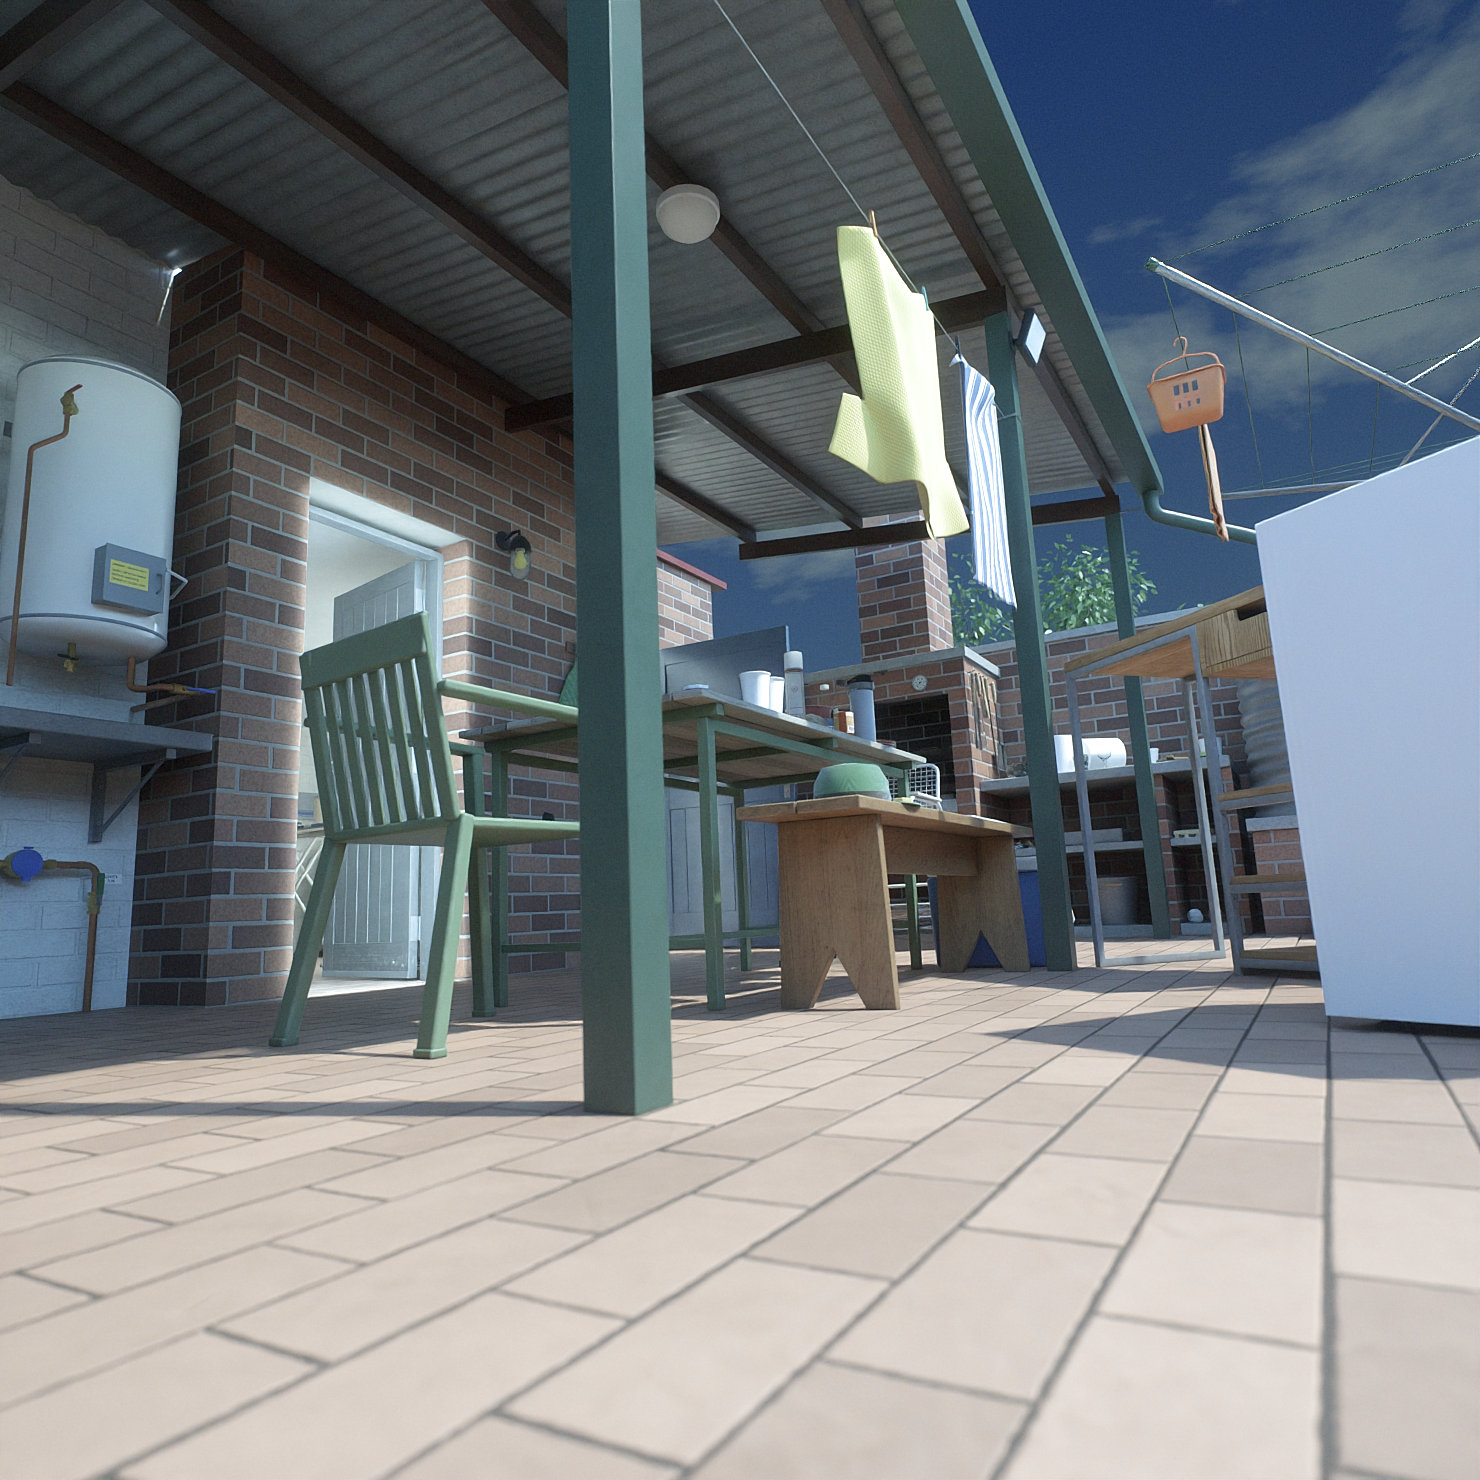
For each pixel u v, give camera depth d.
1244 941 4.223
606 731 1.194
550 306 3.852
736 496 5.797
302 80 2.753
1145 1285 0.562
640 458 1.281
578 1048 1.702
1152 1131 0.925
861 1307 0.549
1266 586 1.669
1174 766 5.135
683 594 7.188
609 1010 1.137
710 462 5.330
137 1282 0.641
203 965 3.072
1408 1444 0.392
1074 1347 0.489
